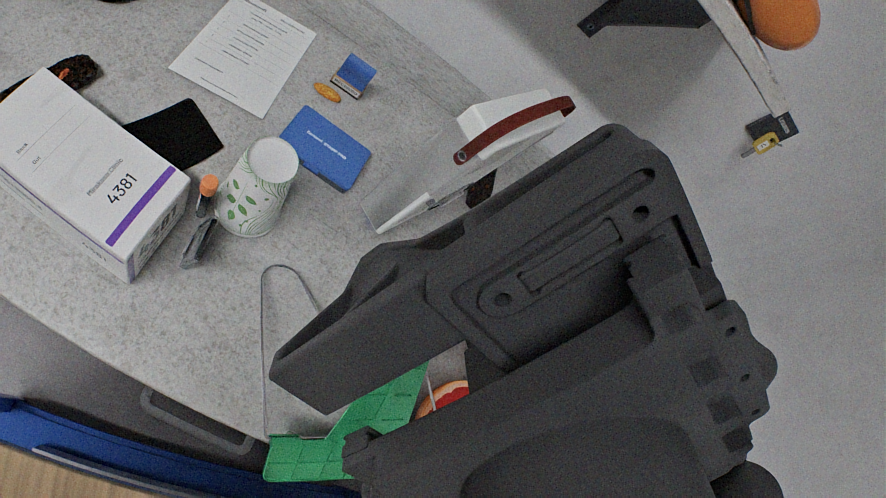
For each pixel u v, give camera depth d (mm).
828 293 777
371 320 94
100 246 317
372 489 97
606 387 74
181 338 397
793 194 673
